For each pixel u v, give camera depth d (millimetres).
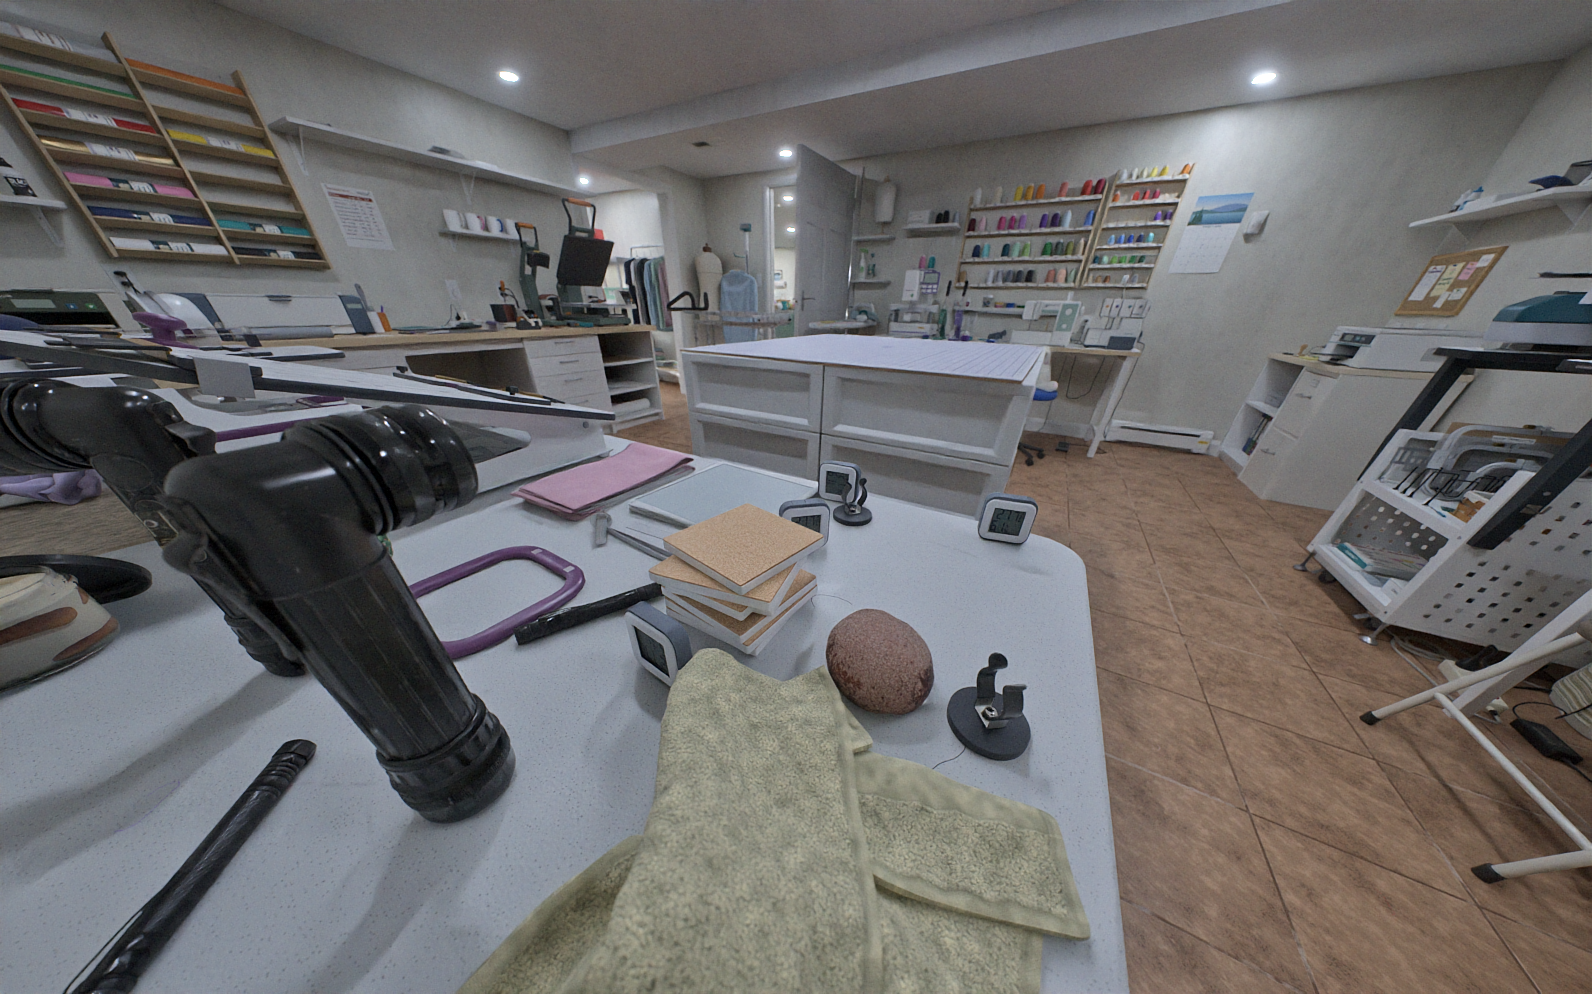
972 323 3625
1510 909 779
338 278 2310
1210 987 681
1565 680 1188
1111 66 1869
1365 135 2314
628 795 232
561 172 3128
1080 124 2793
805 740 240
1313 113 2364
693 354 1229
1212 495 2513
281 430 818
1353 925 754
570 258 2957
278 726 265
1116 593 1623
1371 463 1588
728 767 202
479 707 215
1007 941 179
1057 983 171
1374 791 967
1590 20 1720
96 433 209
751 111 2433
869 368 988
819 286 3572
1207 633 1431
